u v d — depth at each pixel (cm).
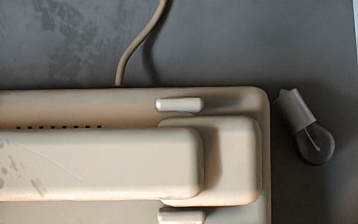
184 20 42.2
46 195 34.1
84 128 34.8
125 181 34.0
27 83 41.9
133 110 37.8
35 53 41.9
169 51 42.1
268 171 38.4
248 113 38.0
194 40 42.2
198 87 38.8
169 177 34.0
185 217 35.8
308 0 42.4
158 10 41.6
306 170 42.3
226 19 42.2
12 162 33.9
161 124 35.7
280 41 42.3
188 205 35.8
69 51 42.0
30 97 37.8
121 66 40.4
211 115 37.9
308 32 42.4
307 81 42.3
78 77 42.0
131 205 37.8
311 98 42.3
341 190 42.3
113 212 37.7
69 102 37.8
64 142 34.0
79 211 37.7
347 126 42.4
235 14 42.3
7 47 41.9
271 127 42.2
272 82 42.3
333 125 42.3
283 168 42.2
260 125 38.1
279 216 42.2
